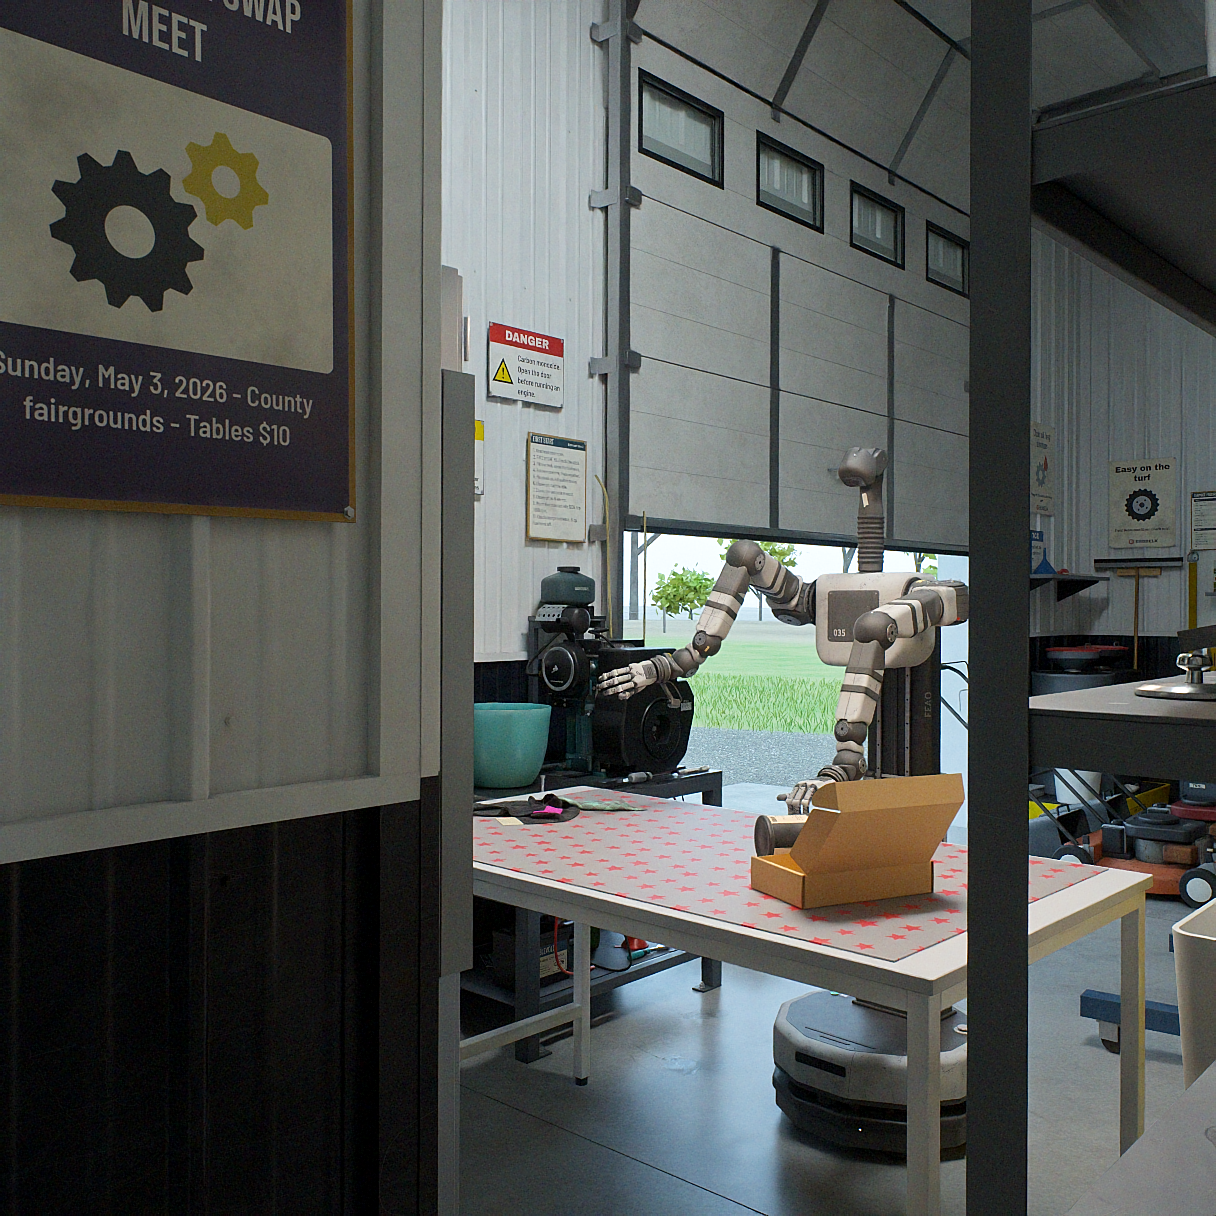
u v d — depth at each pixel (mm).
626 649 3667
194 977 996
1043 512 7479
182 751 996
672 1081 3112
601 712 3702
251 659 1057
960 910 1857
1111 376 7802
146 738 984
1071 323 7881
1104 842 5318
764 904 1889
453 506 1273
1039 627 7446
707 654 2703
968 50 5709
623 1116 2898
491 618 3979
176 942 996
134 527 976
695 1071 3176
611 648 3736
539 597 4149
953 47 5635
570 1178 2585
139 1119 980
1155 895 5130
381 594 1139
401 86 1156
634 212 4416
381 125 1141
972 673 658
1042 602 7518
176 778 997
